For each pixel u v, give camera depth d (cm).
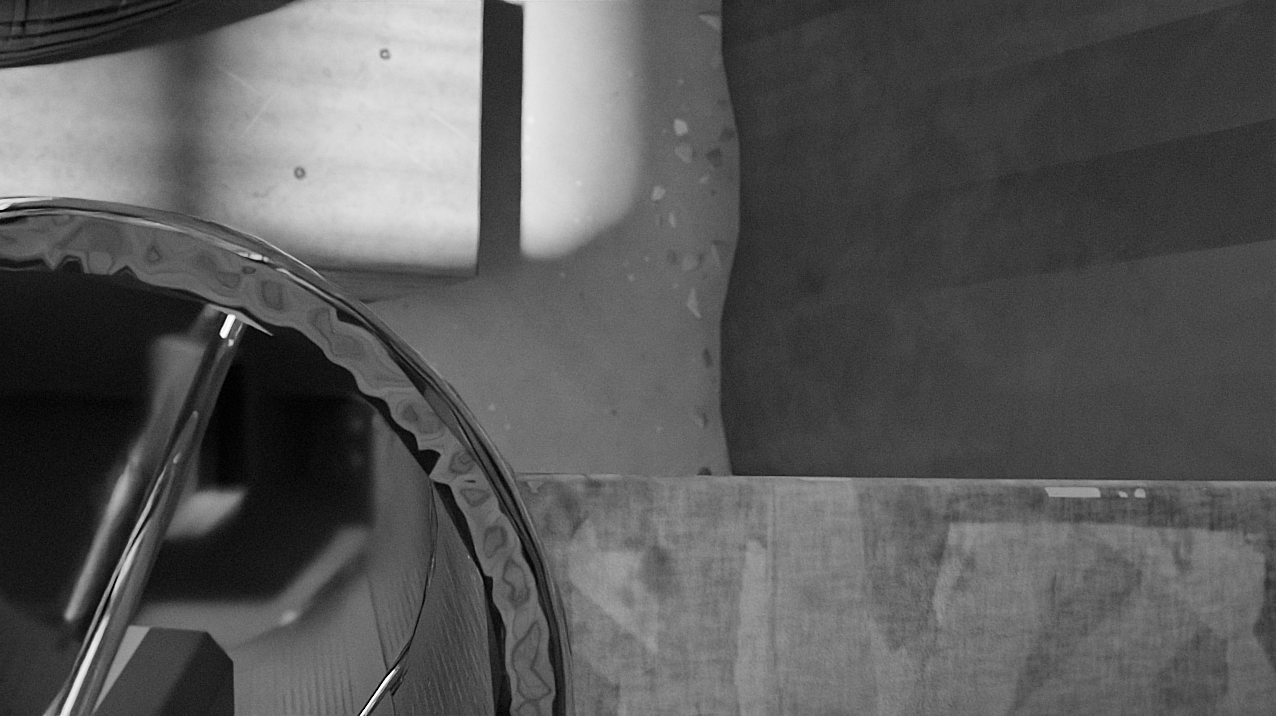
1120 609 37.5
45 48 85.4
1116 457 91.4
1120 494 37.7
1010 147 99.6
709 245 123.3
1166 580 38.0
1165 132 90.1
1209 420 85.9
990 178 100.9
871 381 106.9
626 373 120.1
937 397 101.9
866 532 35.0
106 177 92.3
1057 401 94.2
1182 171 88.6
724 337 119.9
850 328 108.7
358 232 97.7
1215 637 38.5
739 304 119.0
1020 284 96.6
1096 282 91.9
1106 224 92.2
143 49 93.4
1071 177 95.3
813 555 34.5
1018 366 96.5
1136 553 37.7
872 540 35.0
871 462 107.8
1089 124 94.6
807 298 112.7
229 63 95.3
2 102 90.2
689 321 122.3
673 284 122.0
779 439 115.0
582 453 118.5
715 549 33.6
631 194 121.1
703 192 123.3
